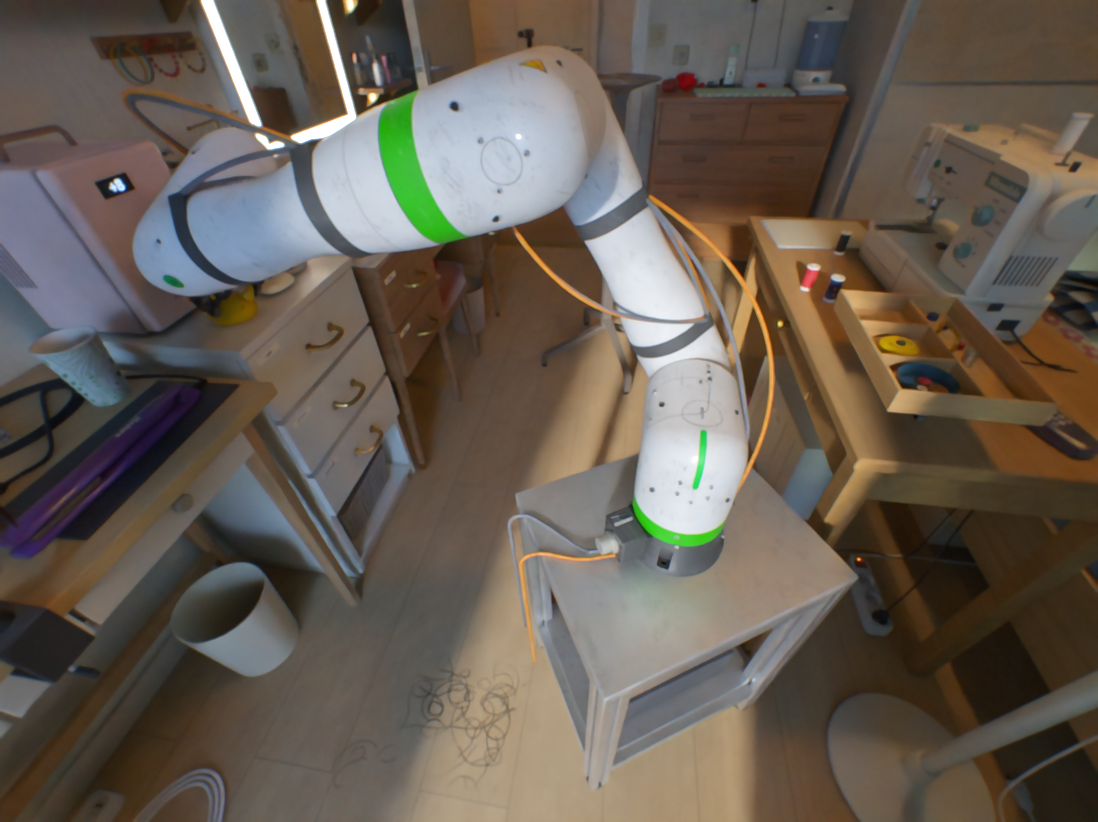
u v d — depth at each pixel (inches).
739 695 37.55
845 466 28.49
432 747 39.94
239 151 22.26
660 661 22.99
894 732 38.82
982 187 30.24
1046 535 35.24
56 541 21.48
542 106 13.37
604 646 23.59
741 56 90.62
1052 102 70.78
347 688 43.58
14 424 27.81
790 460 52.07
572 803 36.91
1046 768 37.86
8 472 24.85
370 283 44.47
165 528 26.97
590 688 24.41
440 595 50.27
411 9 65.43
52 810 35.94
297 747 40.17
